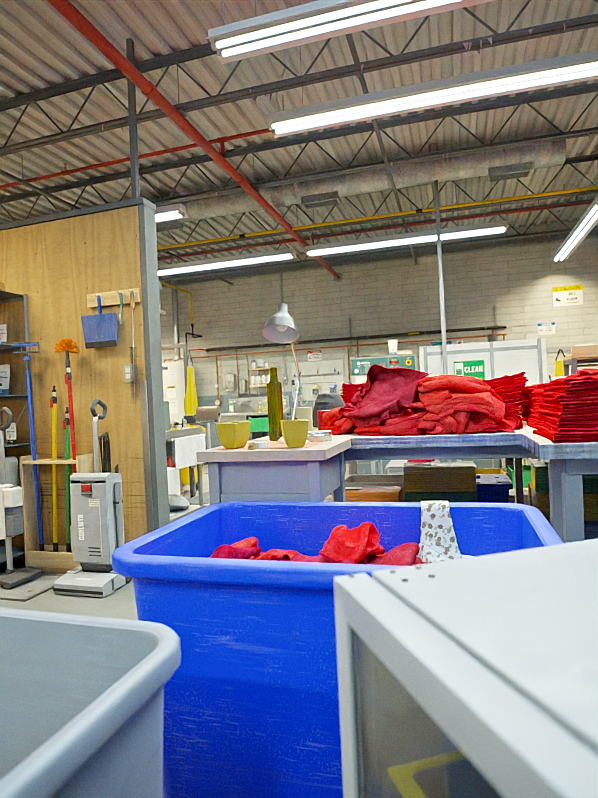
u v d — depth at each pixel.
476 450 2.019
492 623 0.490
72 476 3.199
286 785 1.101
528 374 5.143
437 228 5.316
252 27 2.660
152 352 3.464
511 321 8.145
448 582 0.604
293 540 1.653
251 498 1.759
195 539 1.511
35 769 0.484
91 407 3.225
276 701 1.094
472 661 0.422
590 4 3.398
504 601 0.540
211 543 1.604
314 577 1.010
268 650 1.090
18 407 3.757
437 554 1.488
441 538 1.514
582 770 0.291
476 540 1.499
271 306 9.250
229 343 9.490
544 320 8.011
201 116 4.542
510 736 0.325
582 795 0.272
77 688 0.826
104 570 3.169
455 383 2.012
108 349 3.533
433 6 2.539
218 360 9.554
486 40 3.110
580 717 0.340
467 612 0.518
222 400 9.550
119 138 4.883
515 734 0.327
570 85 4.284
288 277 9.153
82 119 4.540
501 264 8.169
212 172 5.744
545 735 0.324
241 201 5.823
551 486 1.758
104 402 3.550
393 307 8.653
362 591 0.590
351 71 3.383
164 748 1.182
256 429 8.631
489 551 1.488
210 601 1.120
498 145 4.488
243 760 1.126
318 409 2.907
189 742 1.161
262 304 9.296
